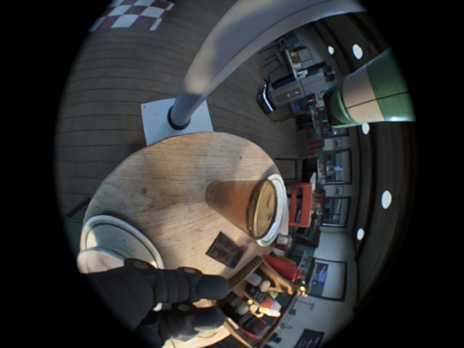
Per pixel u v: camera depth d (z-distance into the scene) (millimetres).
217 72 238
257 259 295
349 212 2449
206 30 1041
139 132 601
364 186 1823
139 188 123
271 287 244
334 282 998
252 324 108
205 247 193
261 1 75
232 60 203
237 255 245
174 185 167
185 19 776
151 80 639
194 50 931
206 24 1034
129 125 537
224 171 247
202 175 208
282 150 2365
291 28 113
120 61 367
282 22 101
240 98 1443
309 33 2952
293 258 2558
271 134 2014
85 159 230
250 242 296
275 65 2949
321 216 3449
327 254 2041
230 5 1571
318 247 2560
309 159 3122
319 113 3543
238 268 252
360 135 2087
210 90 318
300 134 3349
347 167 2752
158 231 134
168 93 766
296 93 1357
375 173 1113
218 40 161
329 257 1878
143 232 115
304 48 3472
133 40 394
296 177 1707
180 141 180
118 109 453
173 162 169
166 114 521
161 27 579
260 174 348
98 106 299
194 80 270
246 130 1478
